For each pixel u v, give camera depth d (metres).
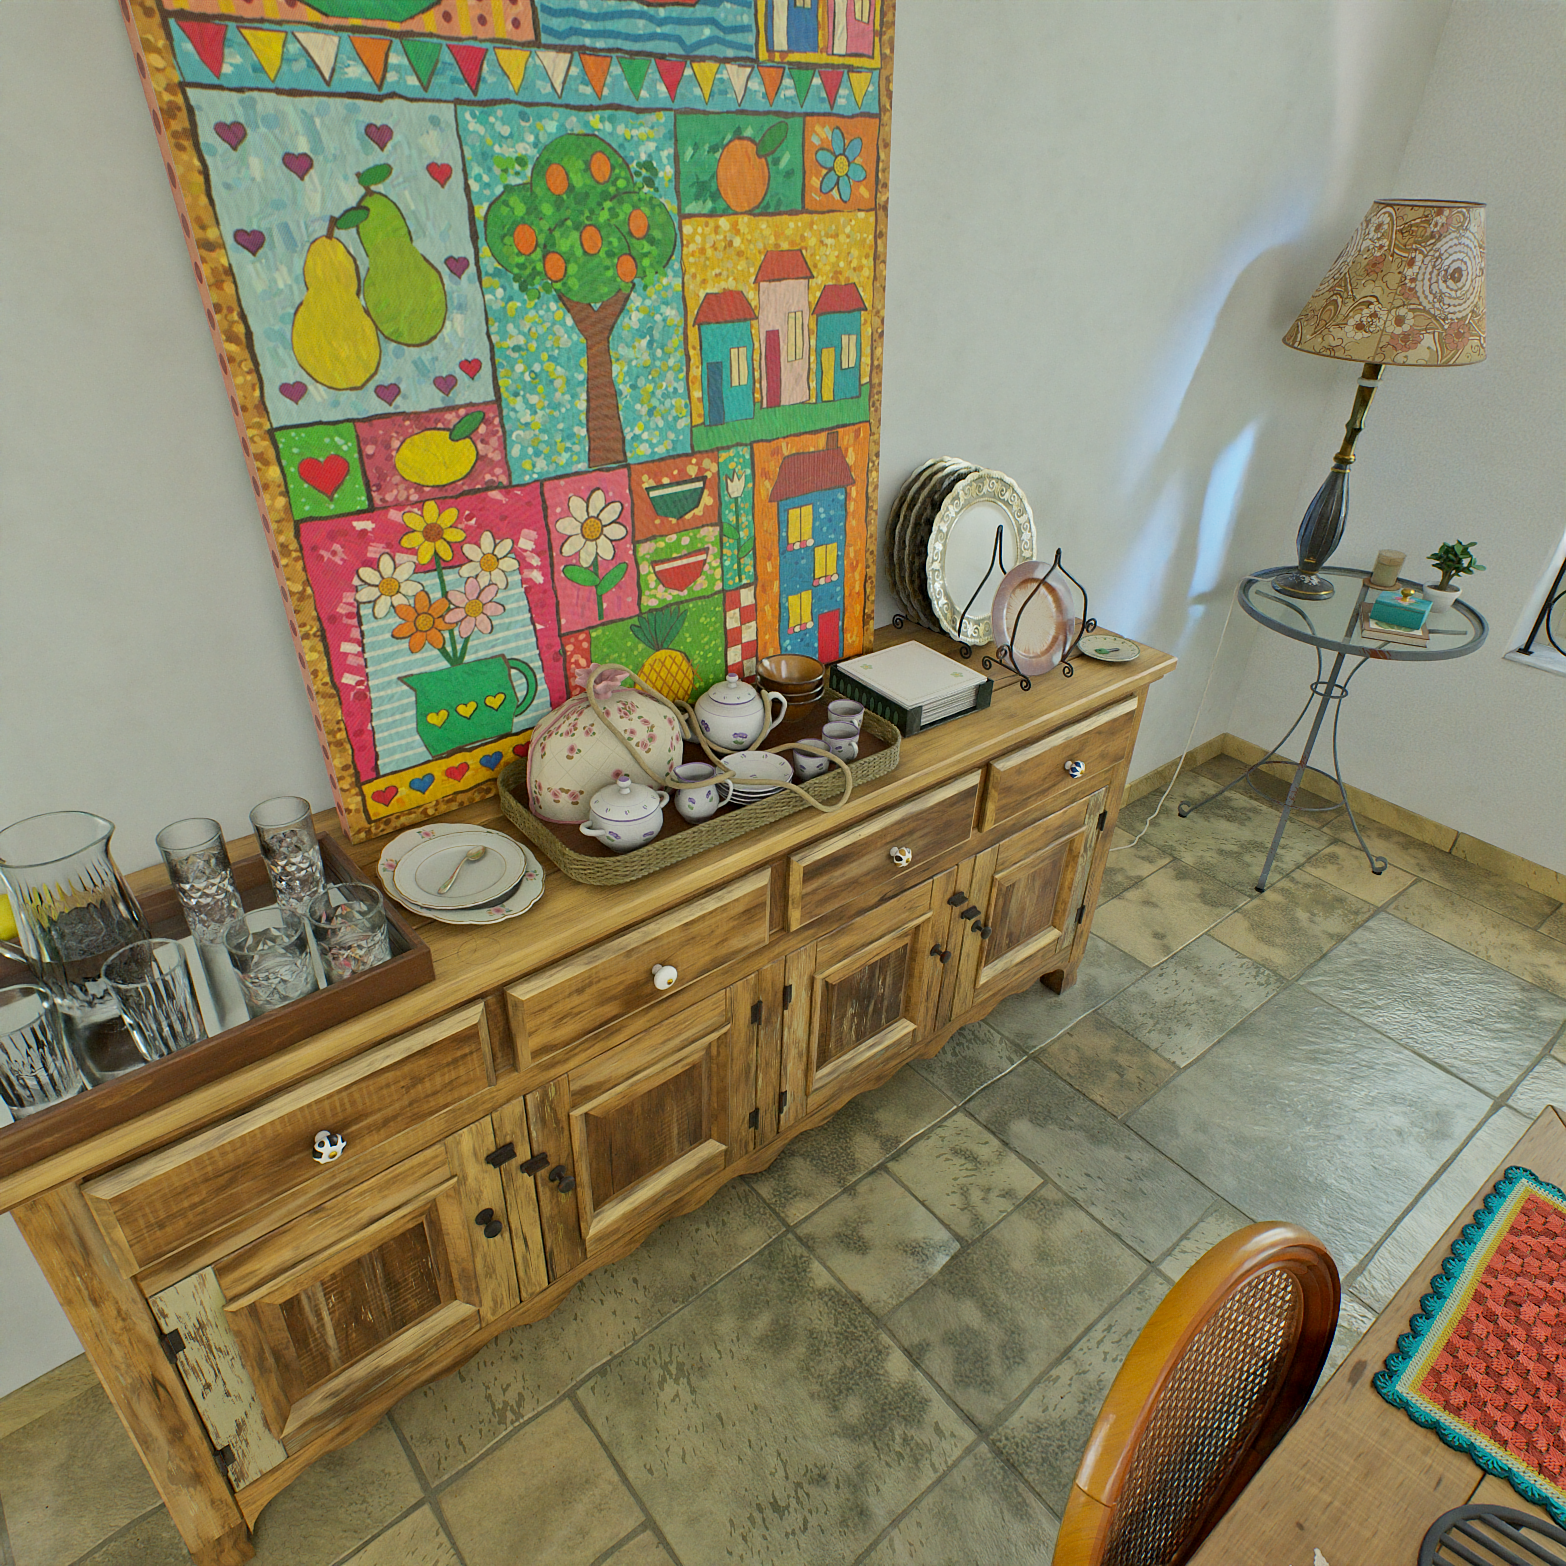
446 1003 1.278
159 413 1.232
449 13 1.199
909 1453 1.698
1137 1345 0.870
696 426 1.596
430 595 1.429
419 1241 1.480
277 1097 1.211
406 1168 1.401
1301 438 3.017
